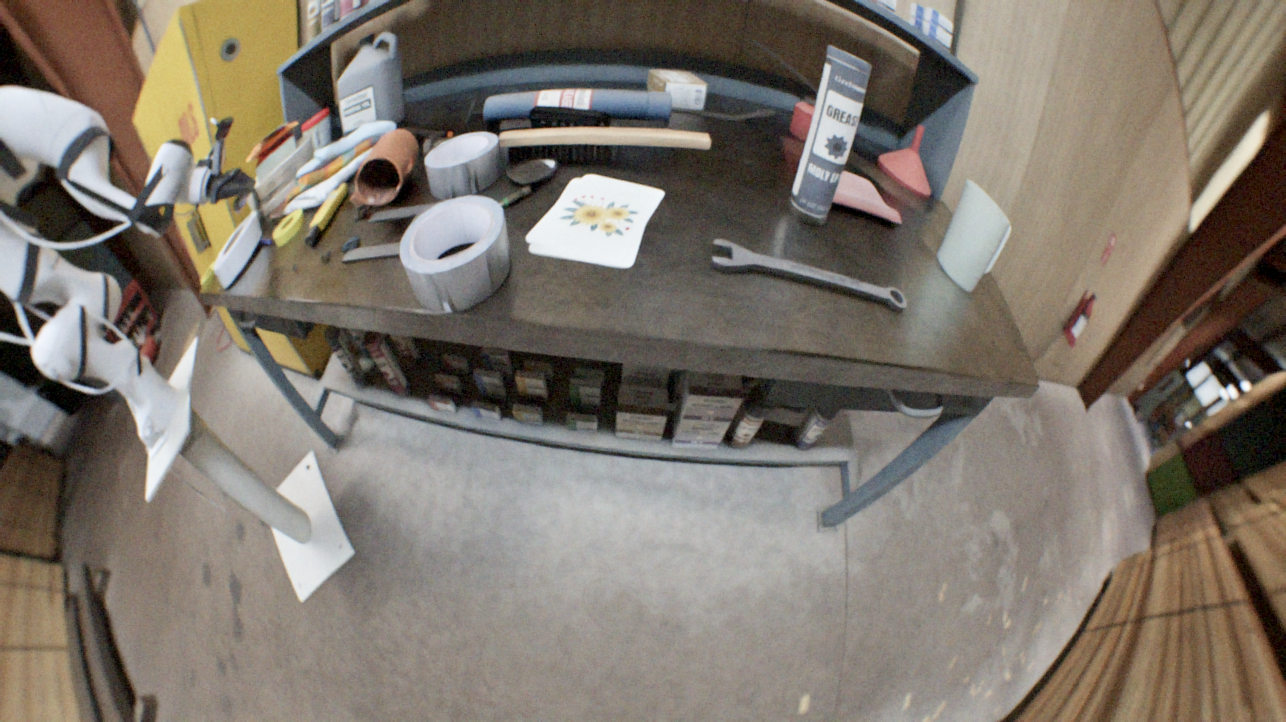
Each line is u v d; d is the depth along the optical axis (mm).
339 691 408
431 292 296
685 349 326
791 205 455
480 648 739
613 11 653
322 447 1005
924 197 615
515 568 916
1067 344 1175
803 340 329
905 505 1066
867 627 798
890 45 563
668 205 436
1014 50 281
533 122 506
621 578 934
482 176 428
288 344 968
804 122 618
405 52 660
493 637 771
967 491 1070
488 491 1045
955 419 542
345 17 319
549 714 633
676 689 723
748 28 657
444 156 442
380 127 558
